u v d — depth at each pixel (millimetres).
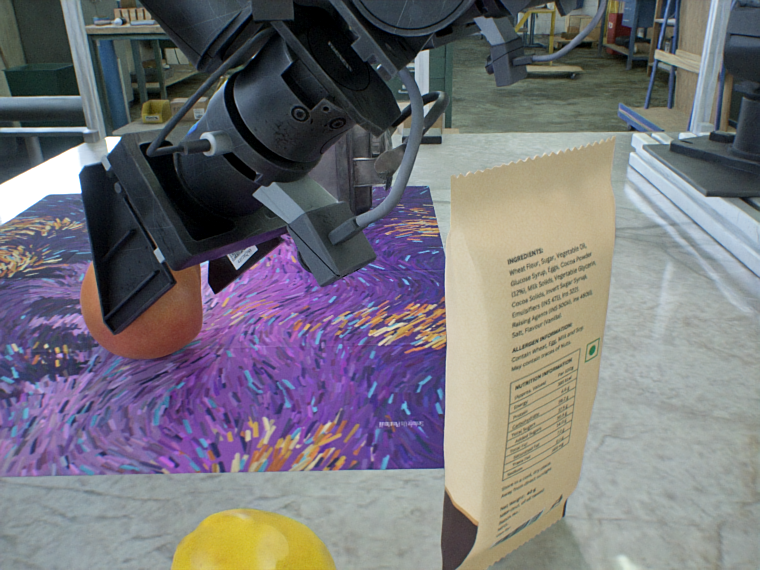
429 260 590
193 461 350
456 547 254
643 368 423
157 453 356
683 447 353
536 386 230
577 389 248
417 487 329
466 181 197
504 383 220
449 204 733
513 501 249
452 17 279
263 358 443
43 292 545
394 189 305
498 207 207
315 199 341
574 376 244
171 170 351
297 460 349
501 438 229
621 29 9569
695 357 434
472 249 200
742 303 503
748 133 660
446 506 256
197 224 360
